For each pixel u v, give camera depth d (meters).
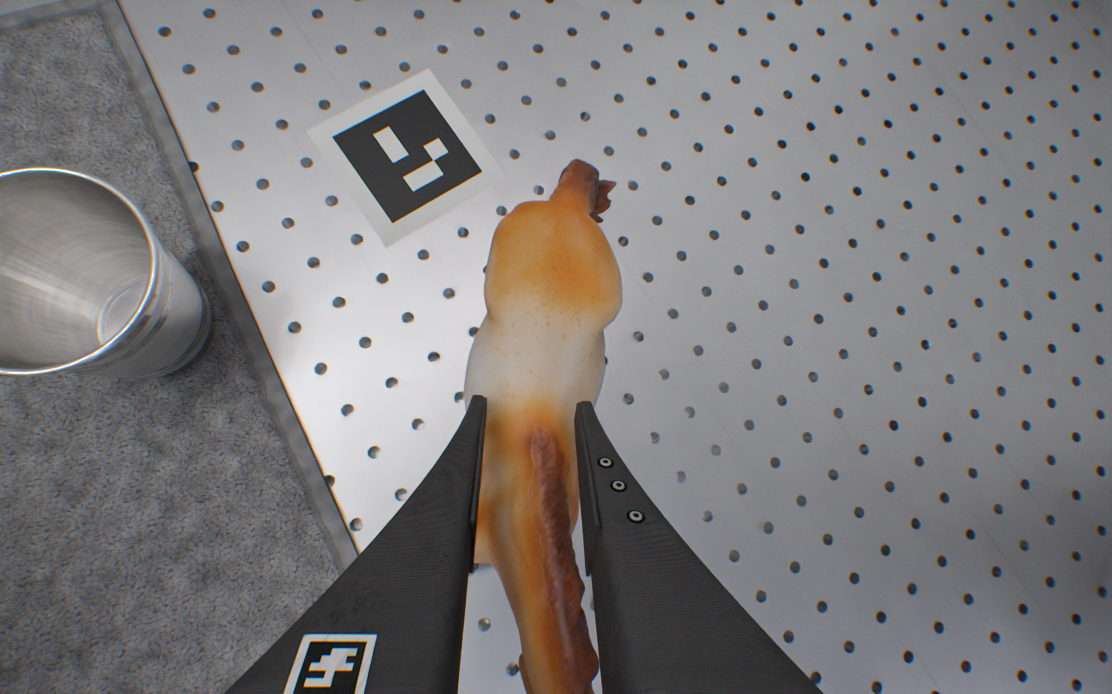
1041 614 0.348
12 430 0.274
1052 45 0.432
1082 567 0.358
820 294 0.362
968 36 0.420
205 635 0.272
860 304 0.366
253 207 0.315
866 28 0.406
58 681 0.260
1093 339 0.390
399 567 0.128
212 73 0.325
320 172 0.325
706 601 0.128
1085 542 0.361
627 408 0.329
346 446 0.301
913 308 0.372
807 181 0.376
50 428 0.277
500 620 0.298
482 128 0.345
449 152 0.339
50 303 0.258
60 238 0.247
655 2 0.381
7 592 0.262
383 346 0.313
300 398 0.302
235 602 0.276
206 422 0.288
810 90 0.389
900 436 0.354
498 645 0.296
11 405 0.276
